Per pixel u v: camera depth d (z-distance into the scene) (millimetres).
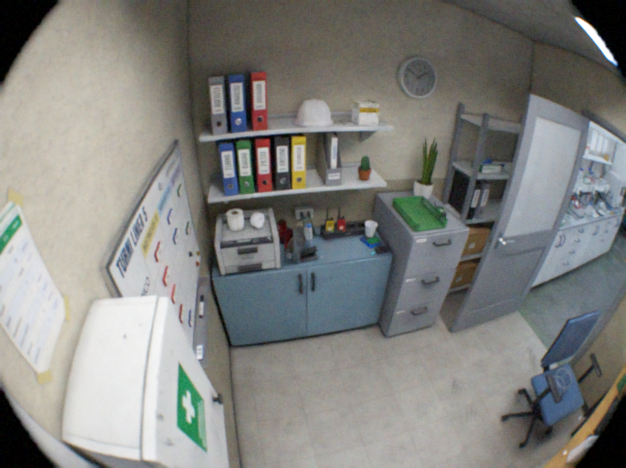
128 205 679
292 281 1930
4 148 190
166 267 923
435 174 2266
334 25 1491
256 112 1444
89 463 228
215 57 1460
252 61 1530
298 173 1697
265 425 1719
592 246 2771
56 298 321
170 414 344
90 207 472
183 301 1095
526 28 1367
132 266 646
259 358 2193
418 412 1779
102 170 527
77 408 261
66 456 179
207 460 430
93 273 463
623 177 2641
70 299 365
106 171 548
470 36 1630
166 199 1017
